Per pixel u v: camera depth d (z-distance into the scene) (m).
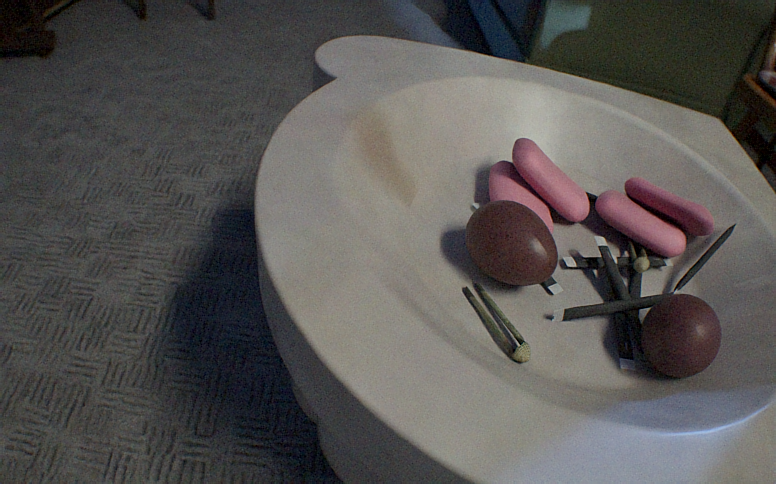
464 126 0.476
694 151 0.446
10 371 0.609
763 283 0.342
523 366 0.317
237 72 1.314
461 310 0.349
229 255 0.825
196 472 0.561
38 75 1.246
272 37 1.522
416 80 0.458
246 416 0.626
